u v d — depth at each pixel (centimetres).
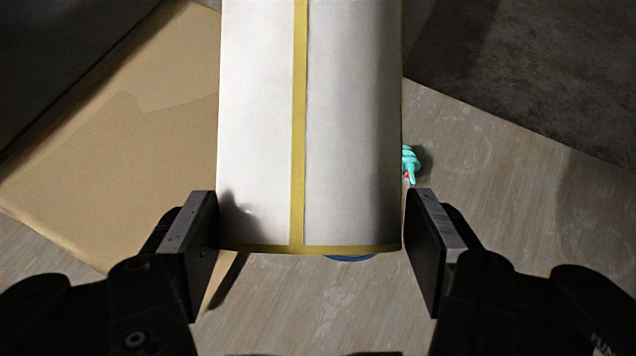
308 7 12.7
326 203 12.3
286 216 12.2
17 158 45.8
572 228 48.6
